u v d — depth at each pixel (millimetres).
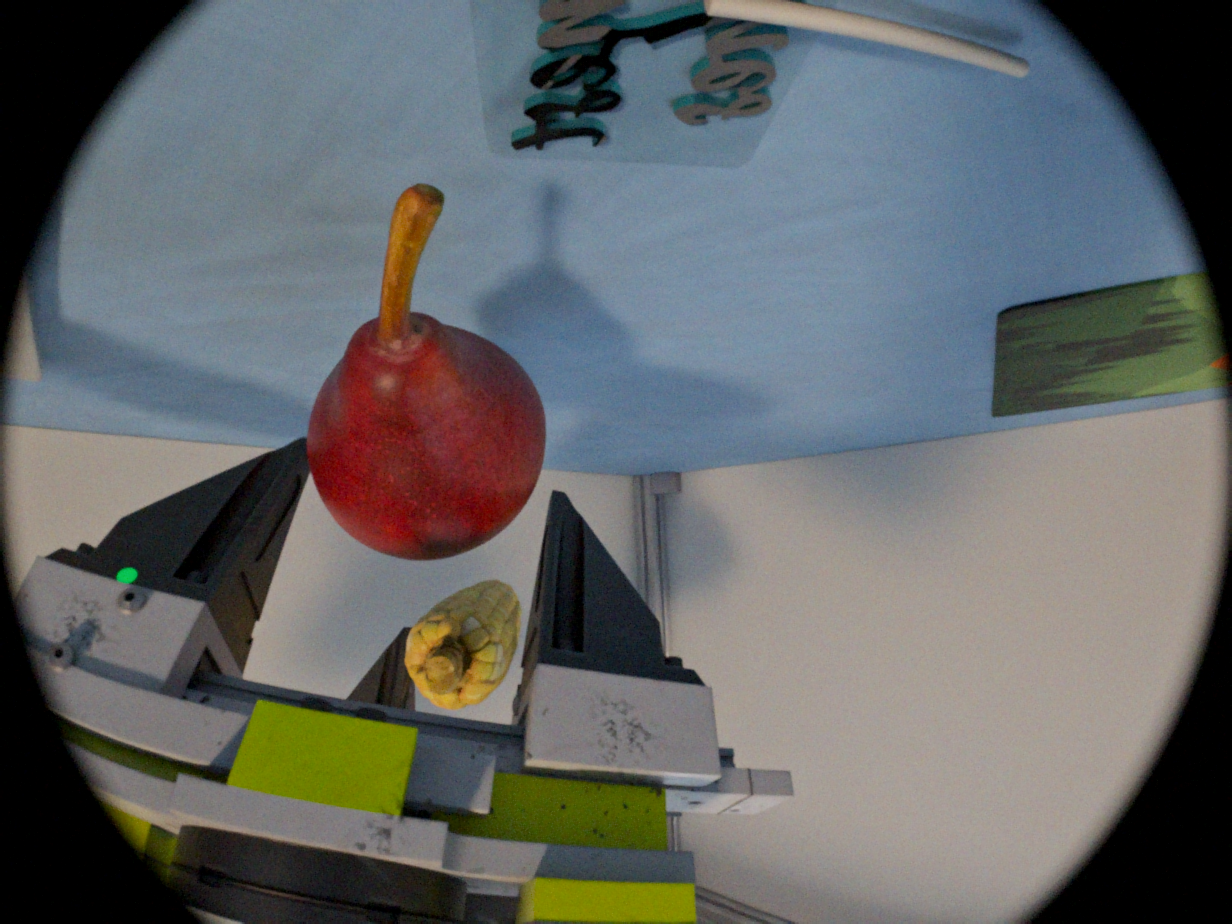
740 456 766
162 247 163
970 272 212
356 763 84
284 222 159
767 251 195
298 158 131
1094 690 533
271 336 250
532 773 110
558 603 140
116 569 102
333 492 130
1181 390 419
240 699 106
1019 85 111
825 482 775
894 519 707
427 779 94
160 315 214
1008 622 605
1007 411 498
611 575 147
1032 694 577
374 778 83
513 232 176
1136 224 166
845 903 690
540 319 250
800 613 785
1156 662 490
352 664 572
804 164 146
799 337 288
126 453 439
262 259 180
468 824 99
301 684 529
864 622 722
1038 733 567
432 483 125
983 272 212
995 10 90
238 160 129
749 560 847
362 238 173
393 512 128
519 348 287
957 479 659
